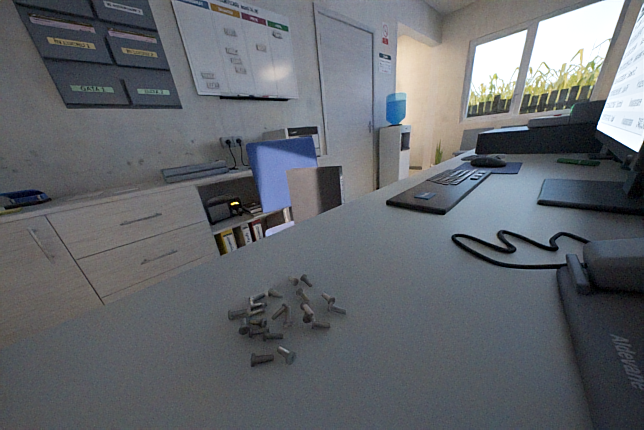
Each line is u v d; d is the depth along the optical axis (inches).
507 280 9.11
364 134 108.81
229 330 8.17
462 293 8.68
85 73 42.69
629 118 11.80
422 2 119.20
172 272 47.38
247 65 62.86
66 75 40.39
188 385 6.40
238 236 63.98
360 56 94.97
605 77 102.53
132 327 8.84
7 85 37.16
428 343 6.84
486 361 6.15
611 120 15.96
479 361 6.17
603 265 6.69
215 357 7.17
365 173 116.71
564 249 10.72
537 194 18.40
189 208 46.99
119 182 49.63
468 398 5.37
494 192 20.10
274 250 13.87
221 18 56.01
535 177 23.38
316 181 38.77
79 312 38.35
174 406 5.91
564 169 25.26
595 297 6.79
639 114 10.43
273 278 11.01
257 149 41.51
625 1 93.64
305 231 16.22
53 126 41.47
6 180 39.13
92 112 44.51
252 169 42.07
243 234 59.67
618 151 12.11
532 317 7.32
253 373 6.53
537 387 5.44
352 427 5.08
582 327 6.07
